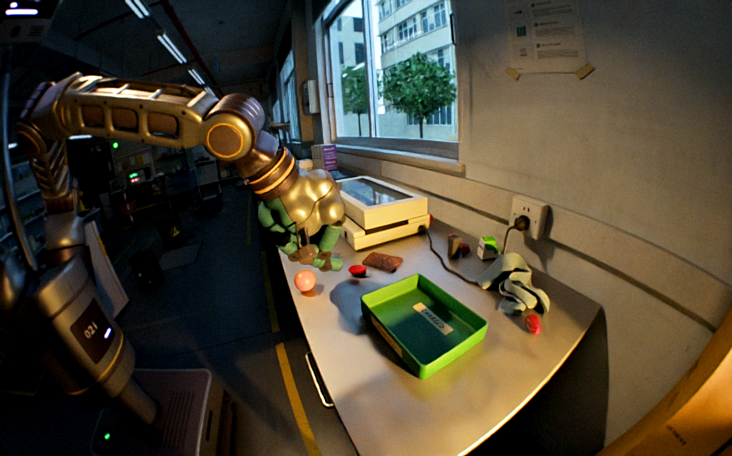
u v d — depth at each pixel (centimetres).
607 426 34.2
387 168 114.2
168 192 452.8
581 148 39.3
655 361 25.6
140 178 422.9
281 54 320.7
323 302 51.7
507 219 61.3
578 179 42.0
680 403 11.0
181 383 73.0
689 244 20.0
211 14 213.2
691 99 13.0
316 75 186.1
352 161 151.2
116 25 118.2
